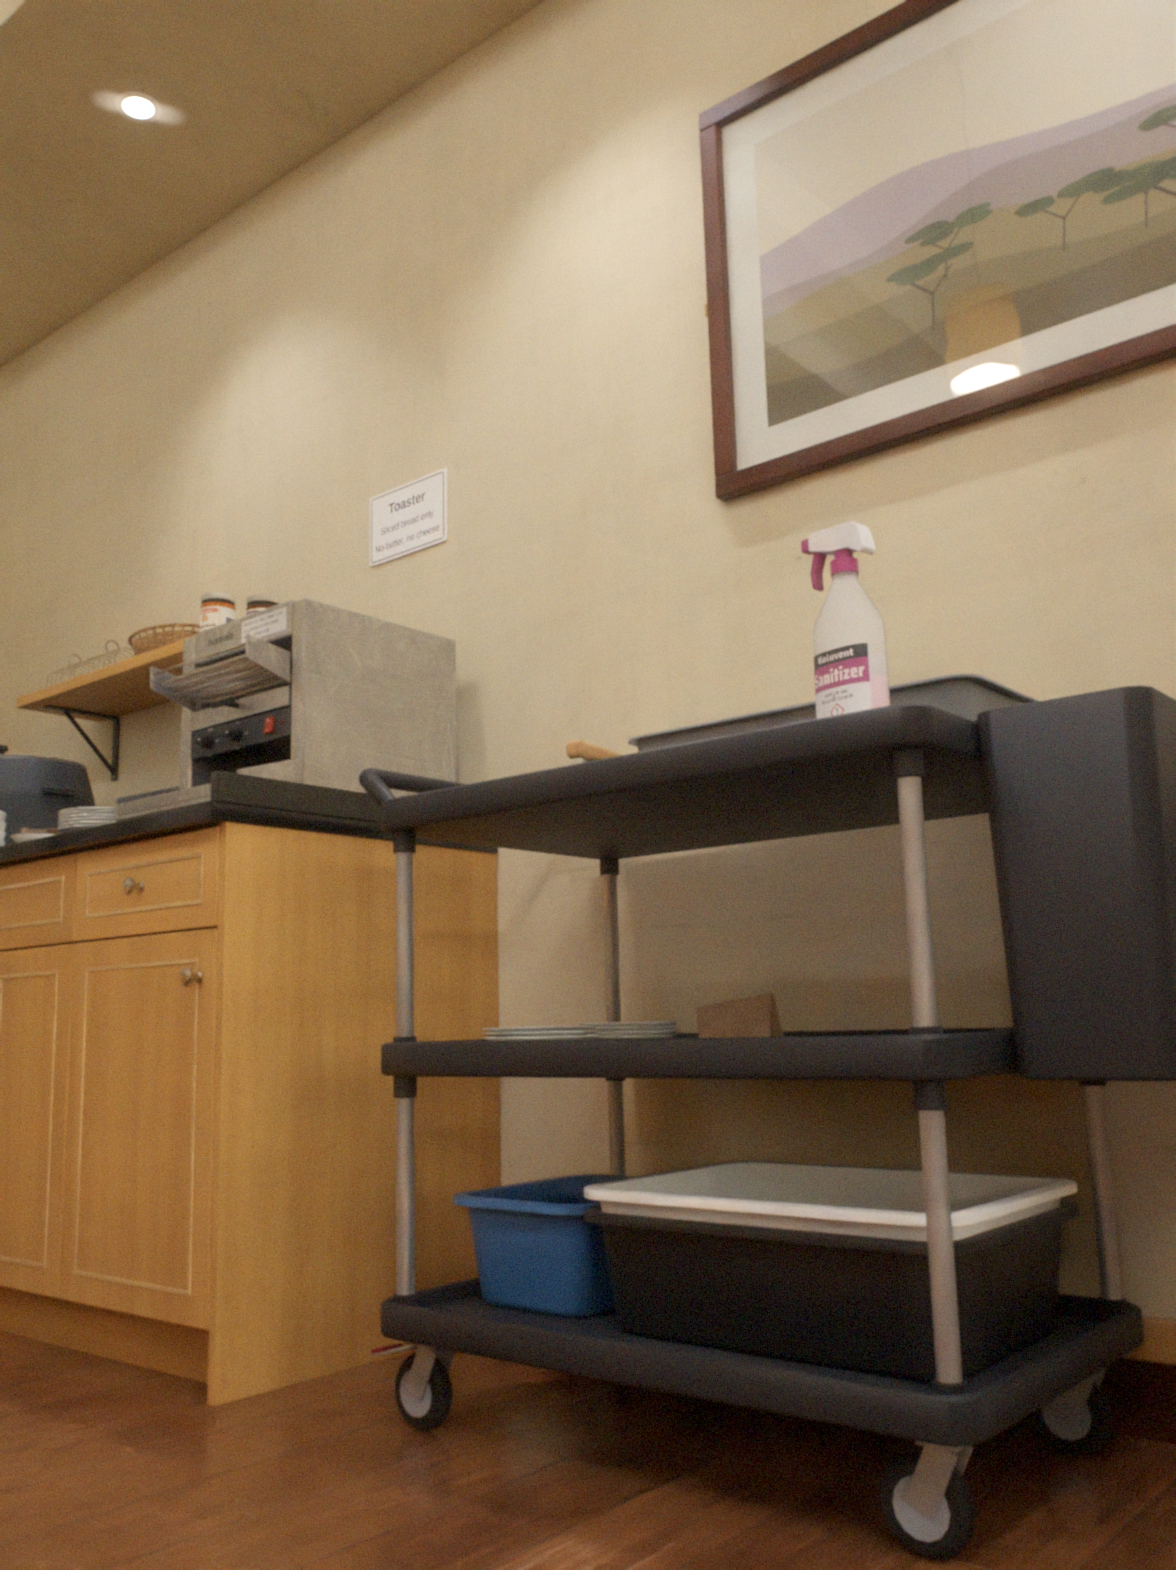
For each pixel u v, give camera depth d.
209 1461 1.703
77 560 3.760
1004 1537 1.390
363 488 2.965
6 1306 2.493
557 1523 1.461
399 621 2.834
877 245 2.160
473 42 2.873
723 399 2.305
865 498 2.133
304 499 3.102
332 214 3.159
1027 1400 1.369
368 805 2.327
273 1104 2.100
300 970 2.174
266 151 3.211
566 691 2.502
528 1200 2.005
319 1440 1.778
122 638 3.555
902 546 2.080
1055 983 1.389
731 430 2.292
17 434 4.091
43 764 3.108
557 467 2.584
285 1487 1.598
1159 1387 1.690
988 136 2.053
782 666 2.198
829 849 2.102
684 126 2.473
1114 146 1.921
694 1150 2.201
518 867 2.530
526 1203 1.793
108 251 3.605
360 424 2.998
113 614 3.599
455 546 2.747
